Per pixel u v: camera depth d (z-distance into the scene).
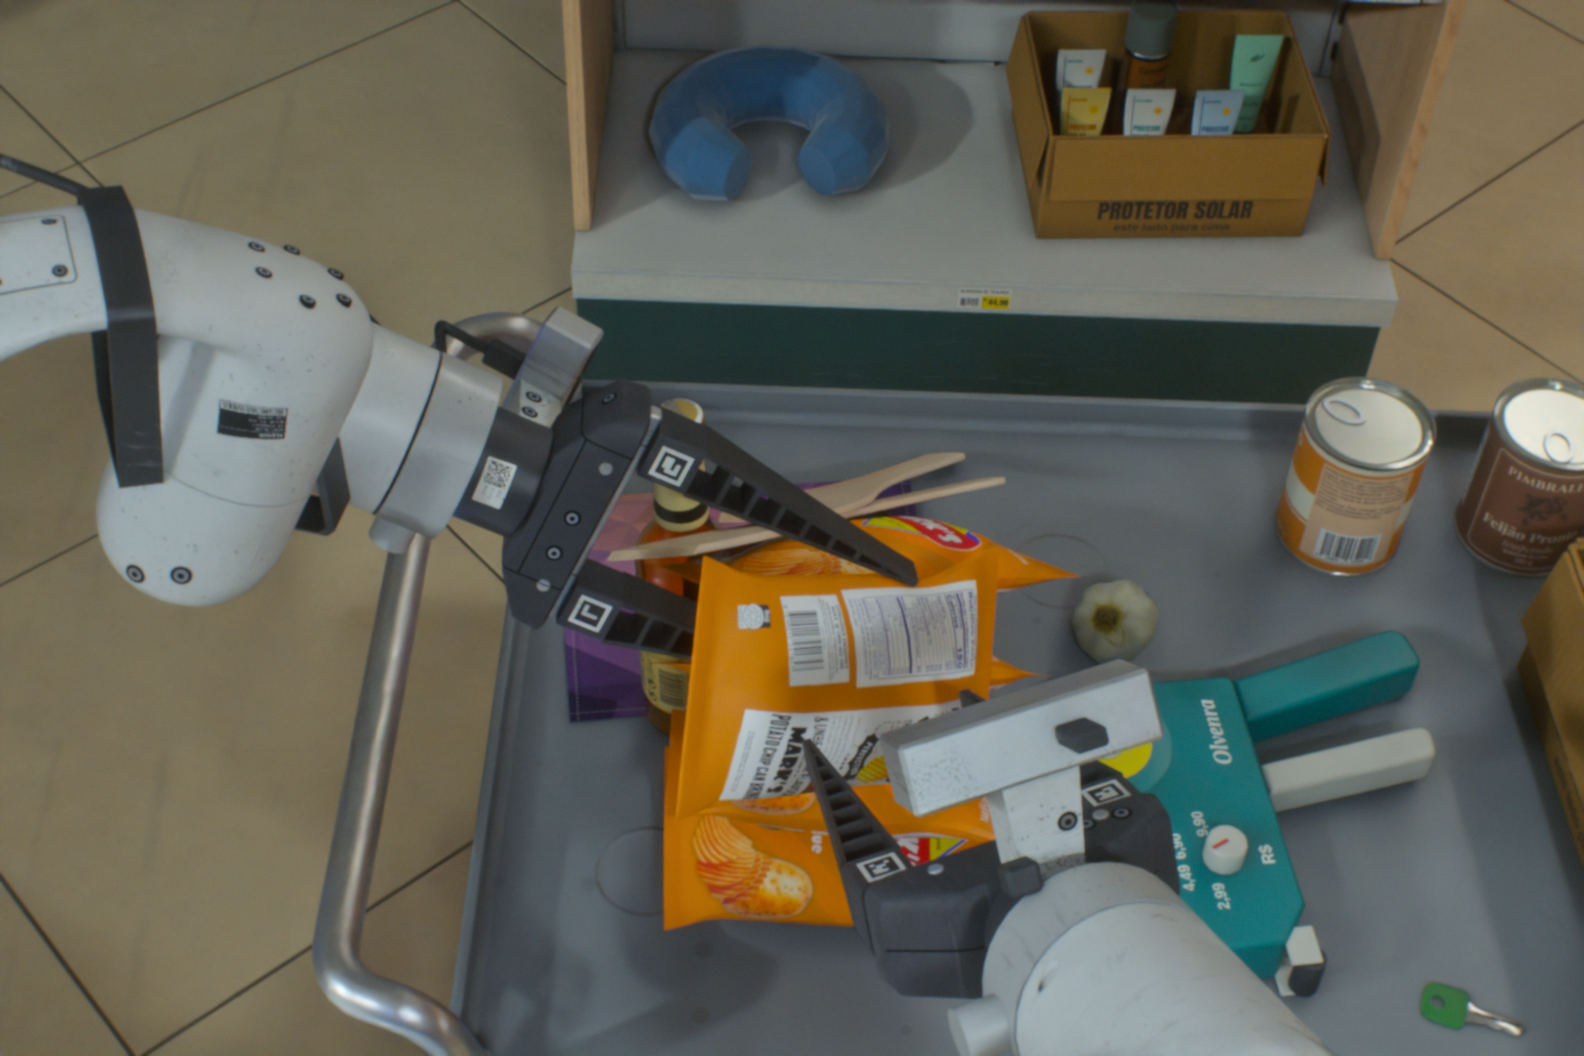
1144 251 2.441
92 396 2.603
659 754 1.211
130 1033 2.041
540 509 0.938
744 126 2.570
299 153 2.923
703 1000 1.109
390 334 0.923
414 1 3.166
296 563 2.437
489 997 1.106
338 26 3.119
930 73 2.651
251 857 2.175
